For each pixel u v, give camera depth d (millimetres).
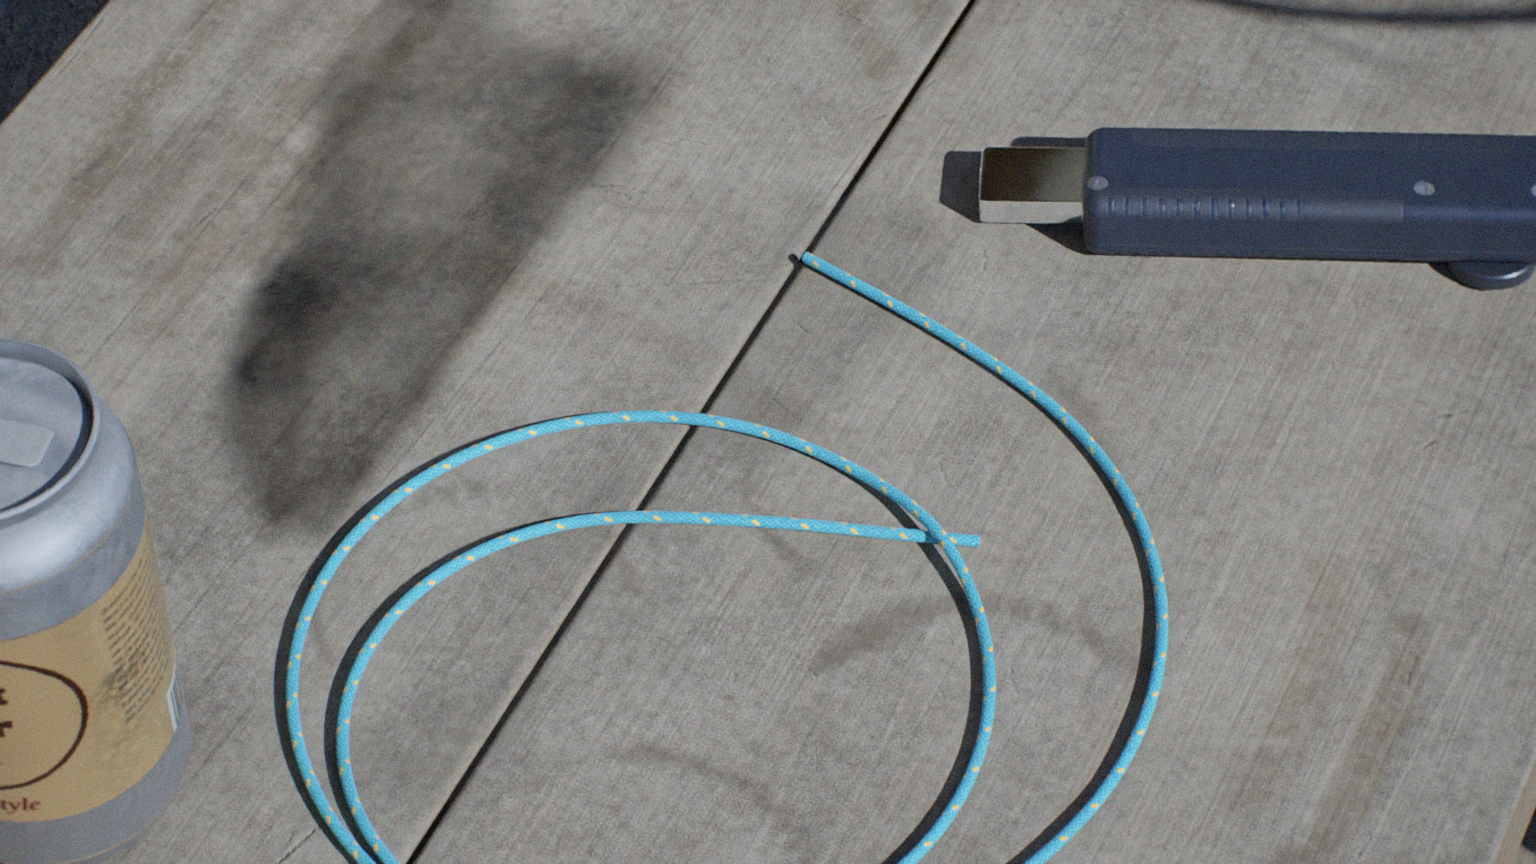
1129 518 930
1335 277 987
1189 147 990
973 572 919
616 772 878
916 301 983
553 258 998
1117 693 891
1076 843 861
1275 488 936
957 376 964
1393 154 983
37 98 1047
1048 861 858
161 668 833
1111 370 965
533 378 967
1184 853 858
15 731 810
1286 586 913
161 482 944
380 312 982
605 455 948
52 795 827
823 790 873
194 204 1015
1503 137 985
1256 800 868
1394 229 973
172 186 1020
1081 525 928
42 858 843
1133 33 1056
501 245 998
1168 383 961
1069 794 871
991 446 947
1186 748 879
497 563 924
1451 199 969
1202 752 879
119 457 796
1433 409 954
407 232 1003
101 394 966
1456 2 1064
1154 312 979
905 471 942
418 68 1049
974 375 965
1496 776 871
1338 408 954
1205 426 951
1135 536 926
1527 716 884
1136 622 907
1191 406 956
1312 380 961
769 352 972
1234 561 919
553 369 969
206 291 992
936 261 994
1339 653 898
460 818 869
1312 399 957
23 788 824
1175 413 954
